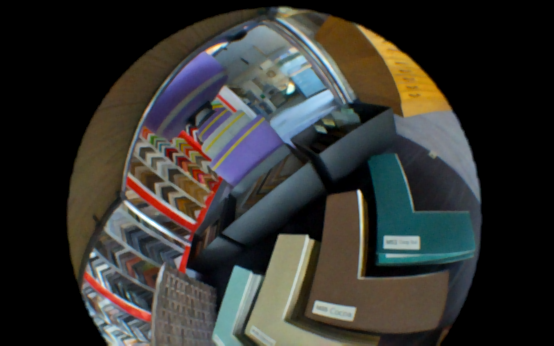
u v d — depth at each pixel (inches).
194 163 58.29
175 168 48.84
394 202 4.68
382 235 4.57
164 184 42.59
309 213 10.21
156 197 38.98
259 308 6.38
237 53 55.03
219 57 47.11
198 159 62.40
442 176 2.78
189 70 6.67
